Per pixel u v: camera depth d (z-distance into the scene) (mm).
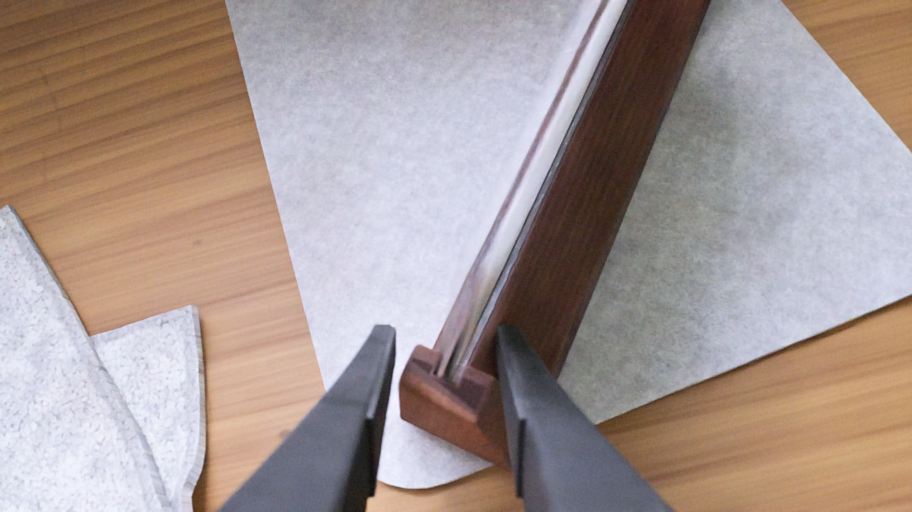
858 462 169
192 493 196
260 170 244
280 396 205
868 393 176
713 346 185
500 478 183
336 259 218
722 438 177
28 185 262
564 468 82
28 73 292
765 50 225
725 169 208
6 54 301
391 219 221
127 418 200
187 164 252
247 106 259
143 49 285
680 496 173
